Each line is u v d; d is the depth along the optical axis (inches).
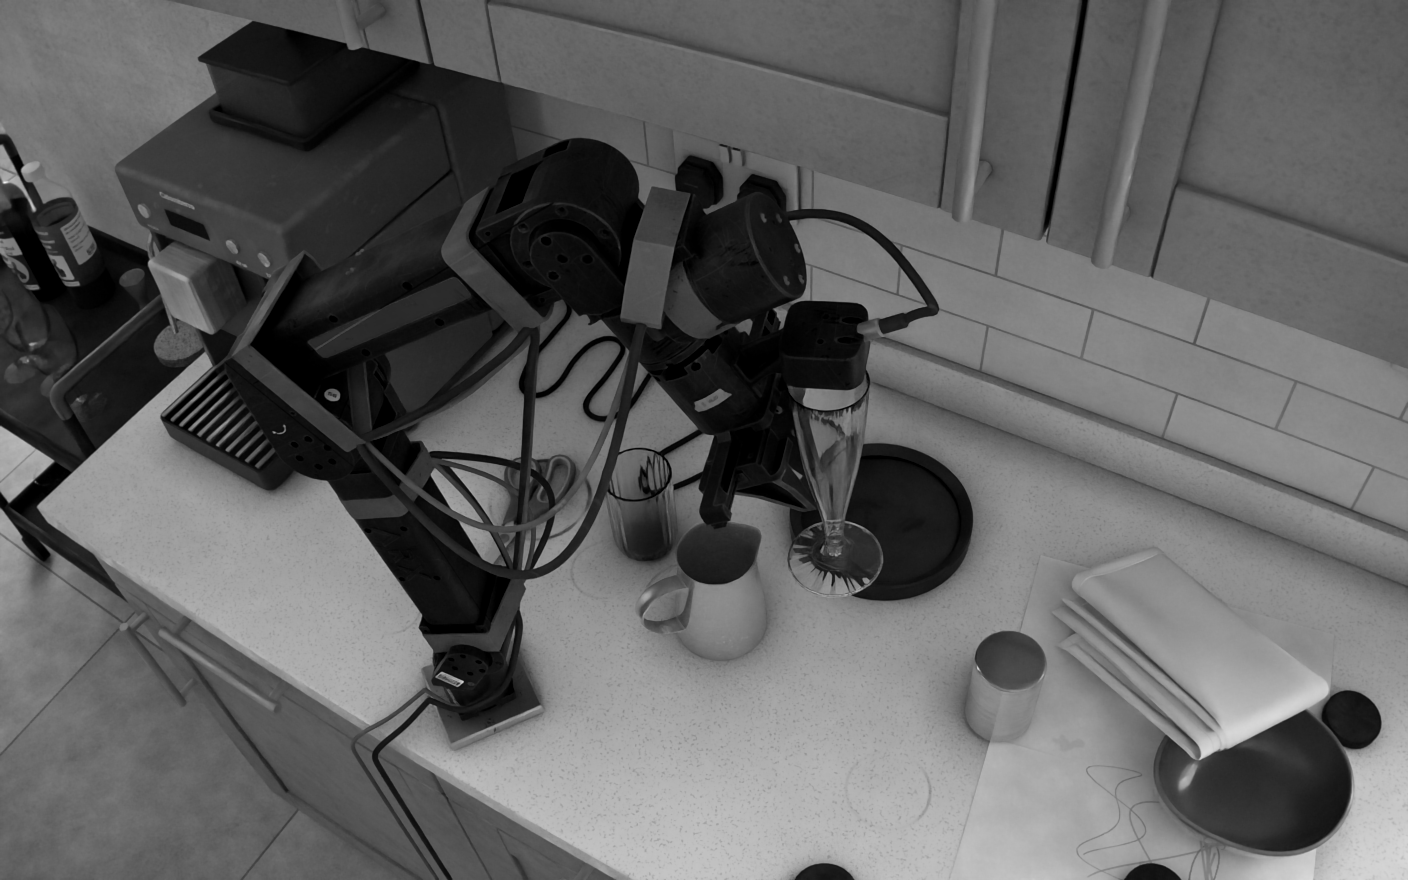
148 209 42.68
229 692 56.56
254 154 41.77
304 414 27.73
